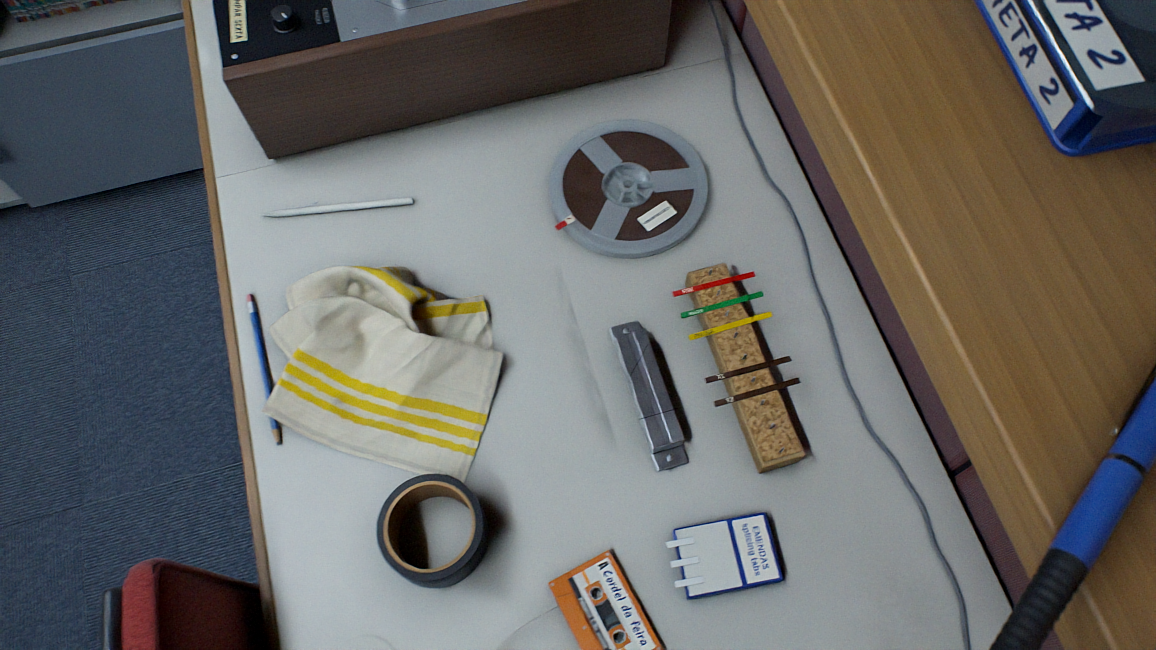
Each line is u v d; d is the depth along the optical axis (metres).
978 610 0.790
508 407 0.873
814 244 0.950
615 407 0.873
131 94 1.612
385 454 0.851
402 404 0.866
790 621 0.787
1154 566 0.221
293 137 0.967
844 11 0.300
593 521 0.825
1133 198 0.267
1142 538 0.224
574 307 0.919
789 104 1.008
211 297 1.777
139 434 1.656
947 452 0.859
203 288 1.786
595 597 0.796
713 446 0.855
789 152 1.001
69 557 1.560
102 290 1.785
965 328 0.249
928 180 0.270
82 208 1.868
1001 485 0.243
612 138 0.999
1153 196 0.268
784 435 0.833
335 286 0.905
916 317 0.265
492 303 0.922
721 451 0.853
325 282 0.896
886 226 0.269
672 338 0.904
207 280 1.793
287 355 0.894
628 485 0.839
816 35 0.295
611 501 0.833
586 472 0.845
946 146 0.276
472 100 0.998
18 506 1.599
